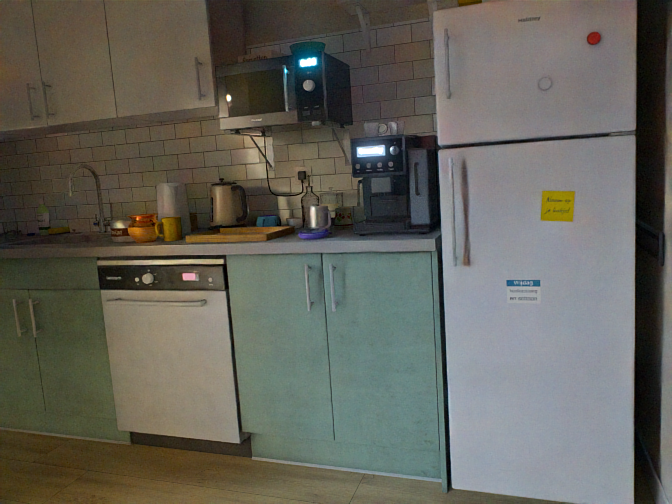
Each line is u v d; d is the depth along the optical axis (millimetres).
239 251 2055
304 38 2492
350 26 2427
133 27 2391
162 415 2321
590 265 1671
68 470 2311
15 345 2554
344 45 2438
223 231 2411
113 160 2926
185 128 2758
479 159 1730
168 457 2363
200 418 2260
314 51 2233
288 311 2070
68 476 2263
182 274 2179
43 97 2603
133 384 2347
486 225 1753
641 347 2055
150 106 2422
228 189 2475
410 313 1918
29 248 2391
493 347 1803
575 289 1695
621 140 1595
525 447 1817
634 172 1599
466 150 1739
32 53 2586
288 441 2230
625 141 1592
